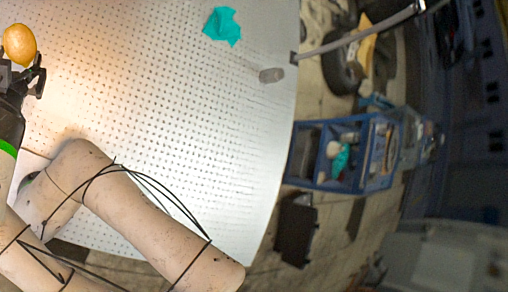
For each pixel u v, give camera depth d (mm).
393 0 1188
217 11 933
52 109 844
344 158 947
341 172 933
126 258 1225
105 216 454
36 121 831
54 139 822
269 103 842
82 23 943
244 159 775
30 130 820
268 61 898
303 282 901
